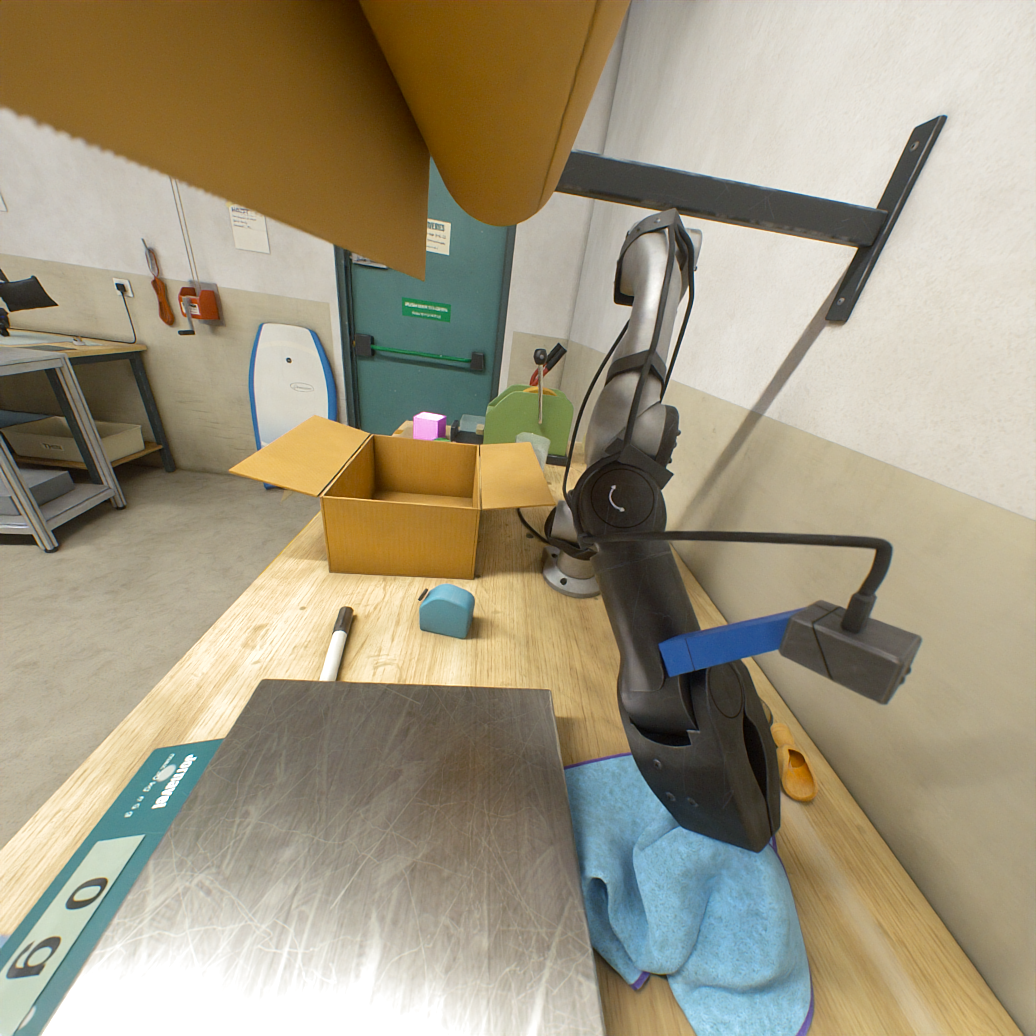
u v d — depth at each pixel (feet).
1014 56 1.061
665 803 0.931
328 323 7.499
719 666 0.870
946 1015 0.855
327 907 0.752
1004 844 0.916
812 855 1.096
